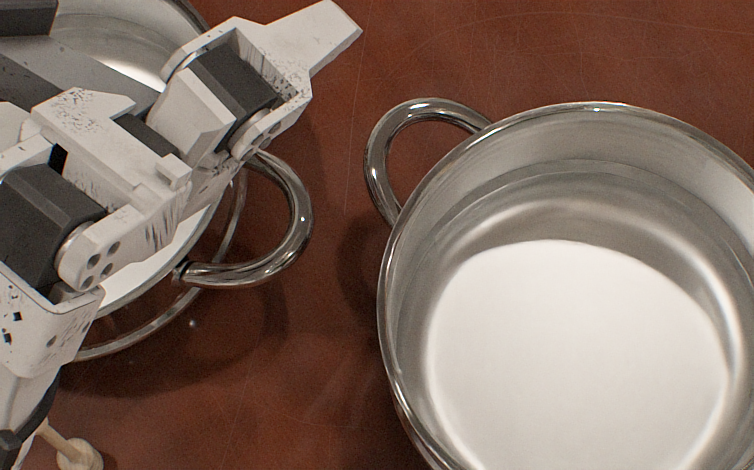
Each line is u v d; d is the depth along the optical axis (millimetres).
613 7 838
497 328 768
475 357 763
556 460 743
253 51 523
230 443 750
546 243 784
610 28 833
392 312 713
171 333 771
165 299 720
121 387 761
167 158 475
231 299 777
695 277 777
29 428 480
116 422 754
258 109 506
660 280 777
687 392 755
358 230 791
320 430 753
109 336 718
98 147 475
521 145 730
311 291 779
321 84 821
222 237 744
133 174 472
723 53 827
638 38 830
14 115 813
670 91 819
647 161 749
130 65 820
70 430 753
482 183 755
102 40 817
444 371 760
